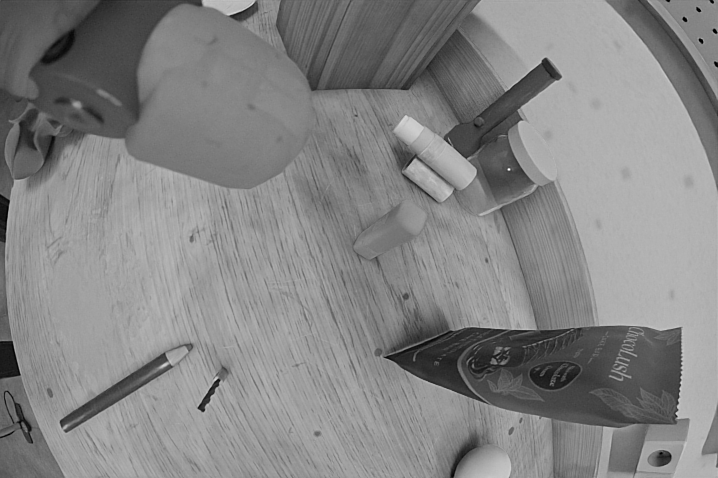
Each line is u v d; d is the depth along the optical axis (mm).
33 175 89
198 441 116
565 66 189
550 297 260
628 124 150
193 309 148
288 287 181
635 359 52
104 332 109
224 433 127
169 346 132
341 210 217
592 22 133
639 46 100
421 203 254
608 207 196
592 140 195
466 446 195
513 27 221
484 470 147
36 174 92
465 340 157
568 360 77
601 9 114
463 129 272
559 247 241
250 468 124
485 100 279
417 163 233
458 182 218
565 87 201
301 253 193
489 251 278
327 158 226
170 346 132
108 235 129
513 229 296
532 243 274
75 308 100
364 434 167
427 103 314
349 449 158
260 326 165
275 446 139
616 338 70
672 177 118
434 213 258
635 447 127
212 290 158
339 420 164
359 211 223
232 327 156
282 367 162
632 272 177
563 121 219
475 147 280
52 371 69
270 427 143
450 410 202
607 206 197
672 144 109
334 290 195
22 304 65
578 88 187
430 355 149
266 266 179
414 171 237
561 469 220
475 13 257
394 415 181
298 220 199
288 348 168
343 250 207
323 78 230
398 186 249
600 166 195
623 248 186
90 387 87
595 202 210
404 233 148
